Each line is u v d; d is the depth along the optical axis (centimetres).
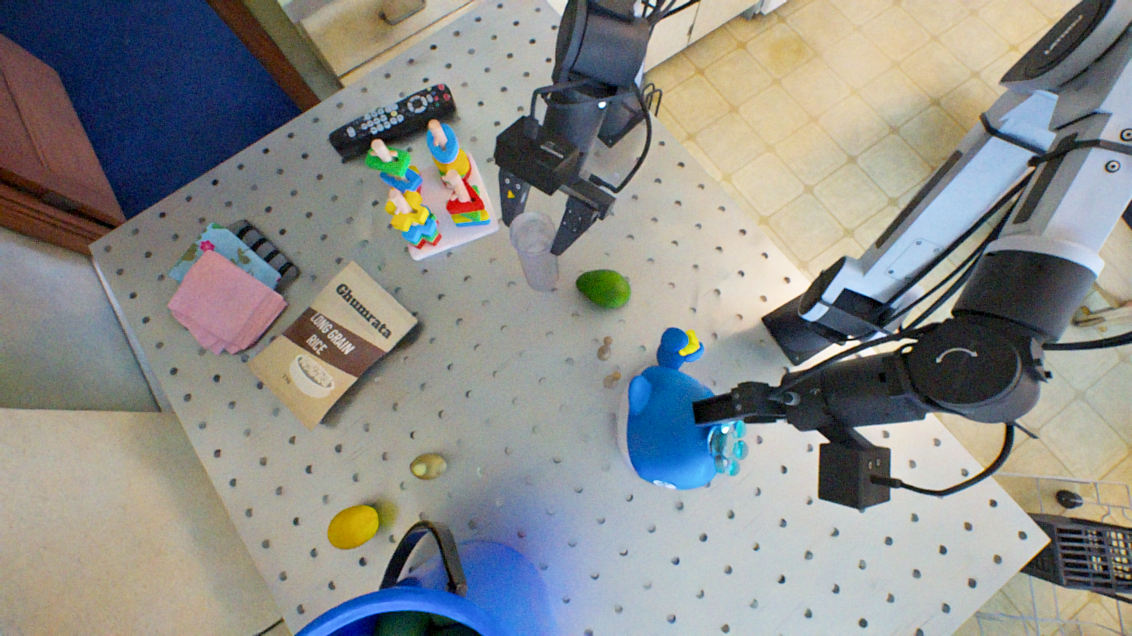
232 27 127.7
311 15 84.7
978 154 38.0
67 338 131.3
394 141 73.3
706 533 58.6
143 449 69.3
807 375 33.0
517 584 47.3
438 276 67.7
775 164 169.1
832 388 35.1
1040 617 132.9
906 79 176.0
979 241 160.0
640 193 70.0
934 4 183.7
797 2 185.8
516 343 65.1
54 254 145.6
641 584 57.5
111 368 138.5
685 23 156.7
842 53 179.5
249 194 71.8
